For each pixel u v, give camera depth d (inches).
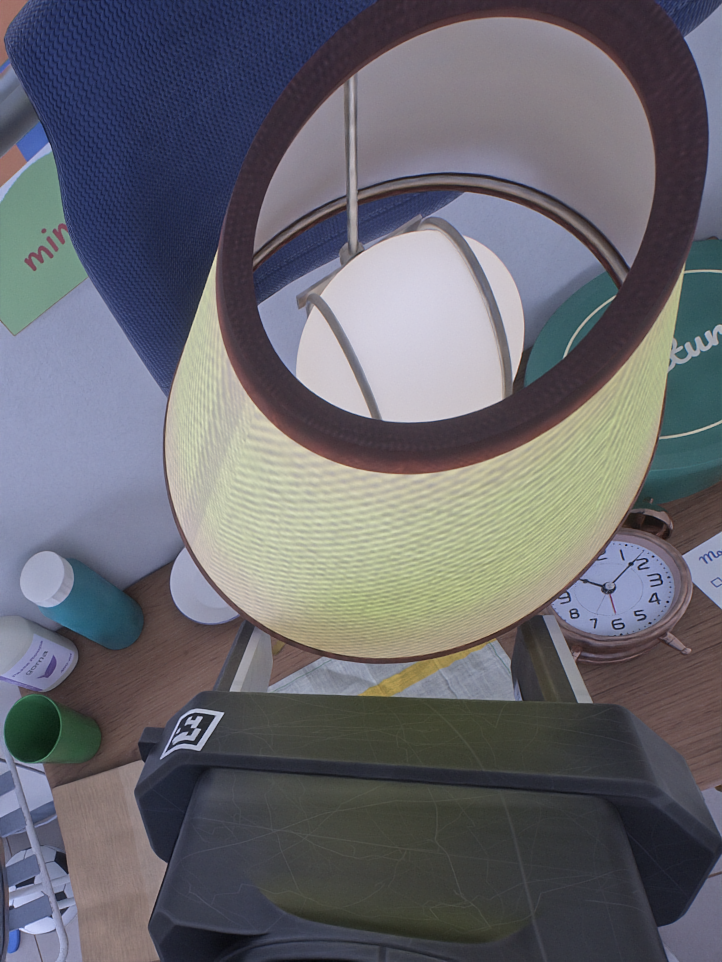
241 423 4.41
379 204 12.62
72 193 10.66
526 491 4.18
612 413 3.90
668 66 3.05
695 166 3.06
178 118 10.26
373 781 5.01
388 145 5.66
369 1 9.67
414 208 12.74
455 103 4.84
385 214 12.83
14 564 25.17
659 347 3.88
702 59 16.20
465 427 3.50
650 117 3.13
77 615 24.60
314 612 6.53
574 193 5.94
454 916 3.98
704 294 19.32
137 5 8.89
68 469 21.37
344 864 4.48
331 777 5.13
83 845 28.08
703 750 19.60
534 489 4.20
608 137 4.43
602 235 6.39
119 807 27.58
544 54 3.90
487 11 3.28
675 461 18.87
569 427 3.68
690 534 20.70
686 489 20.40
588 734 4.80
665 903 4.95
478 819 4.53
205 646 27.47
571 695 5.79
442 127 5.35
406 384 4.57
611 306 3.25
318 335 4.88
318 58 3.47
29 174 12.77
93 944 26.77
